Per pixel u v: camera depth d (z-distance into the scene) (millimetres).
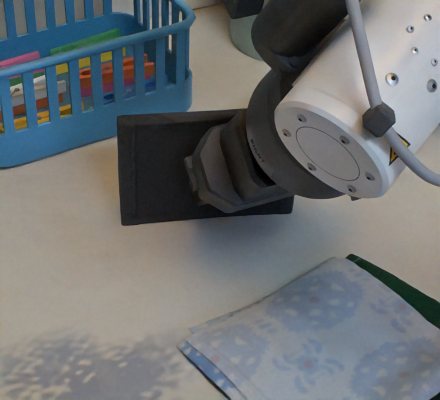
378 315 642
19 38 876
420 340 624
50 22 883
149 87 835
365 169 447
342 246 721
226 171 632
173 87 818
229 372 609
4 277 685
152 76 888
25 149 775
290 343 621
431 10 453
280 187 619
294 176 555
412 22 450
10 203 748
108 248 712
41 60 735
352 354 616
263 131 553
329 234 731
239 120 600
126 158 692
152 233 726
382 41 447
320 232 732
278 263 705
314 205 757
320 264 690
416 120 445
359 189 468
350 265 688
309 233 731
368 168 445
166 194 717
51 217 737
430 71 447
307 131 456
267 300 664
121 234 724
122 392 608
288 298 660
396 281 678
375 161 436
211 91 877
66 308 664
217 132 636
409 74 442
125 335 646
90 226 730
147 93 808
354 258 698
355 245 722
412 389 586
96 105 787
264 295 679
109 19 914
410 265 707
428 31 449
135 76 791
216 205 646
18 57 867
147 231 727
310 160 478
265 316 644
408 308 645
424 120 449
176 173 706
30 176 774
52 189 763
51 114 768
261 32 515
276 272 697
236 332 633
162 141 687
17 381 612
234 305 671
